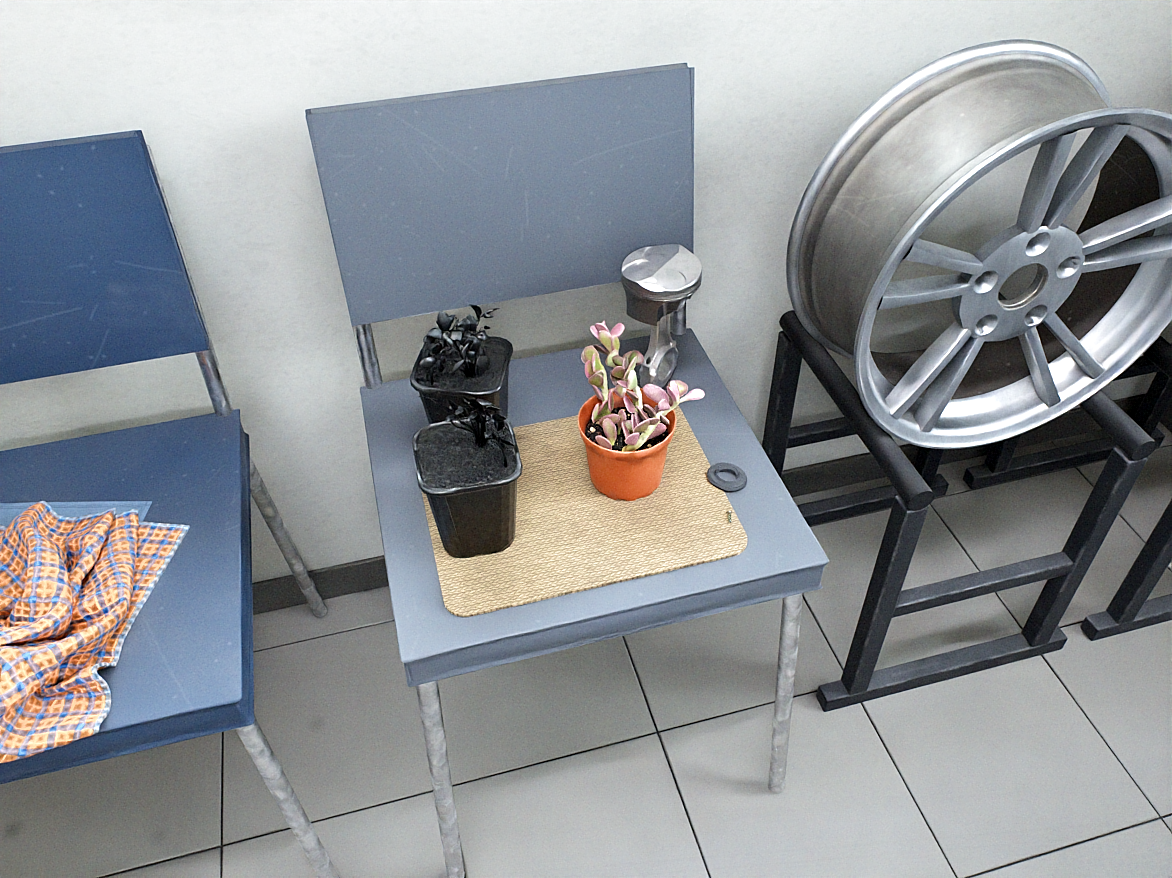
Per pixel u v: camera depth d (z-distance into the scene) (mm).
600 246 1124
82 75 947
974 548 1606
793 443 1493
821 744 1347
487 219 1067
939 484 1675
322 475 1378
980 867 1219
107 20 921
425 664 897
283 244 1124
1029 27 1200
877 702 1395
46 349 1019
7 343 1004
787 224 1303
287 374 1246
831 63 1159
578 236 1109
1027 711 1381
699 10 1071
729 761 1330
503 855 1238
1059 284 1091
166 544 988
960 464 1754
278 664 1456
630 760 1333
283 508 1400
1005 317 1104
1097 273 1202
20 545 939
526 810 1282
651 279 1030
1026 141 904
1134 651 1453
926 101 1025
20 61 924
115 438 1113
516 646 918
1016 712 1380
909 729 1362
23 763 834
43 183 932
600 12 1043
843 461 1666
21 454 1095
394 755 1343
